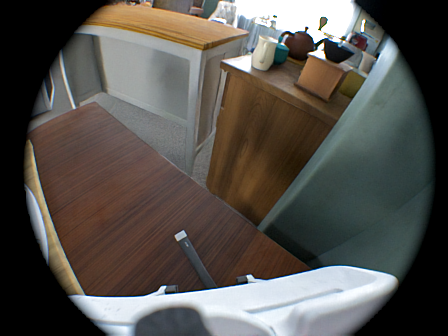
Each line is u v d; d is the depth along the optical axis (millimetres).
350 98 652
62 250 163
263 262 211
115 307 88
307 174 307
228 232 228
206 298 99
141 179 251
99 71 1412
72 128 284
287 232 369
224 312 59
